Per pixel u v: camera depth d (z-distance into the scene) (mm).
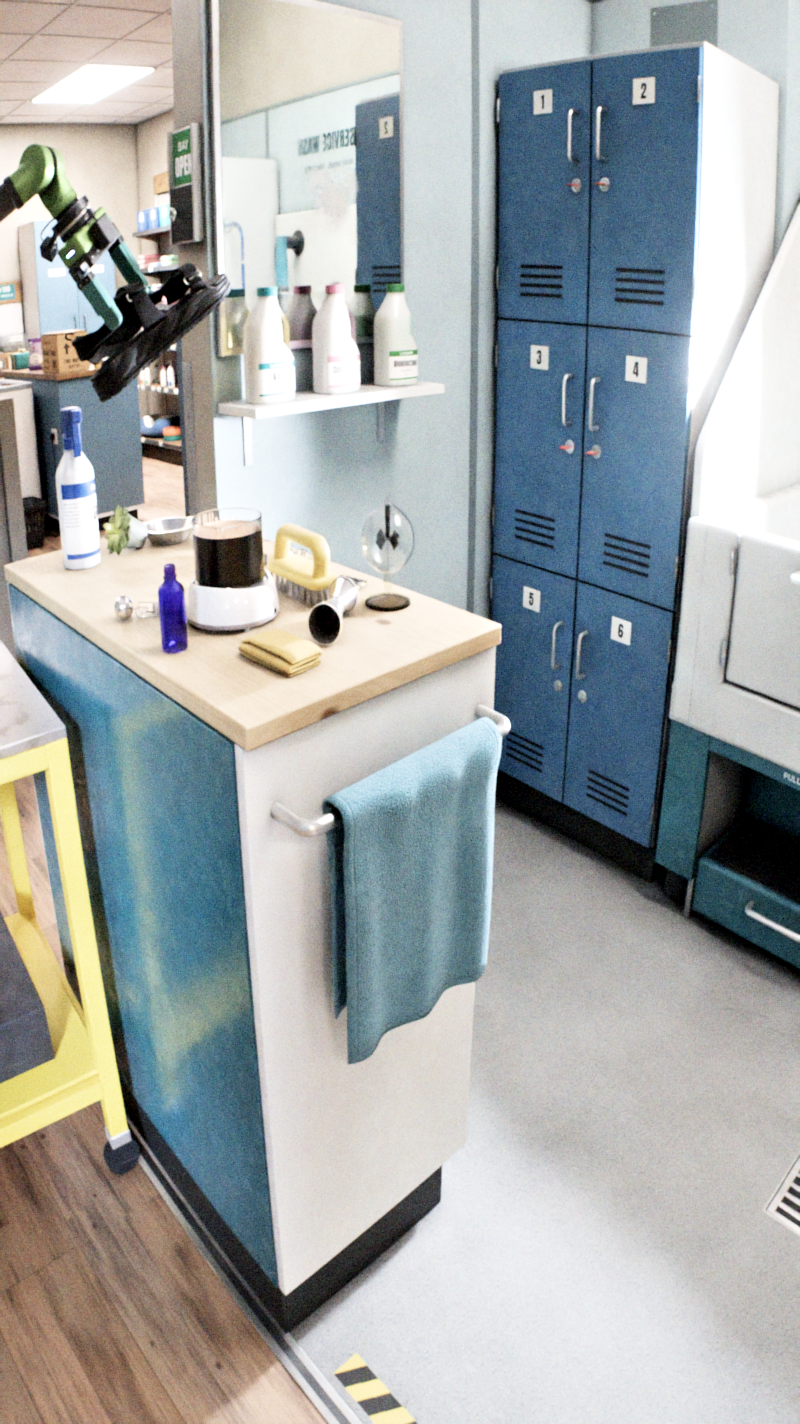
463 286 2199
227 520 1259
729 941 2134
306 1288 1320
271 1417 1195
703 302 1870
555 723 2458
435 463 2282
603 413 2106
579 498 2224
